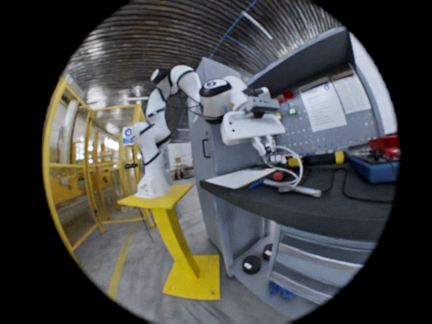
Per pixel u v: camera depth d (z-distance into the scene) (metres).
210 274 0.421
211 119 0.346
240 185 0.274
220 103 0.277
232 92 0.252
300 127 0.444
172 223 0.408
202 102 0.276
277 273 0.103
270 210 0.136
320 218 0.066
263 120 0.243
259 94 0.213
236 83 0.252
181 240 0.428
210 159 0.586
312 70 0.250
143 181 0.381
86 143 0.563
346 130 0.213
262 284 0.214
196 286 0.299
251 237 0.647
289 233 0.130
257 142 0.218
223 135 0.225
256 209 0.163
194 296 0.210
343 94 0.175
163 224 0.384
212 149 0.550
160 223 0.384
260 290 0.179
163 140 0.479
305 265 0.075
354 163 0.102
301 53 0.181
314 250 0.067
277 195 0.163
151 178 0.382
